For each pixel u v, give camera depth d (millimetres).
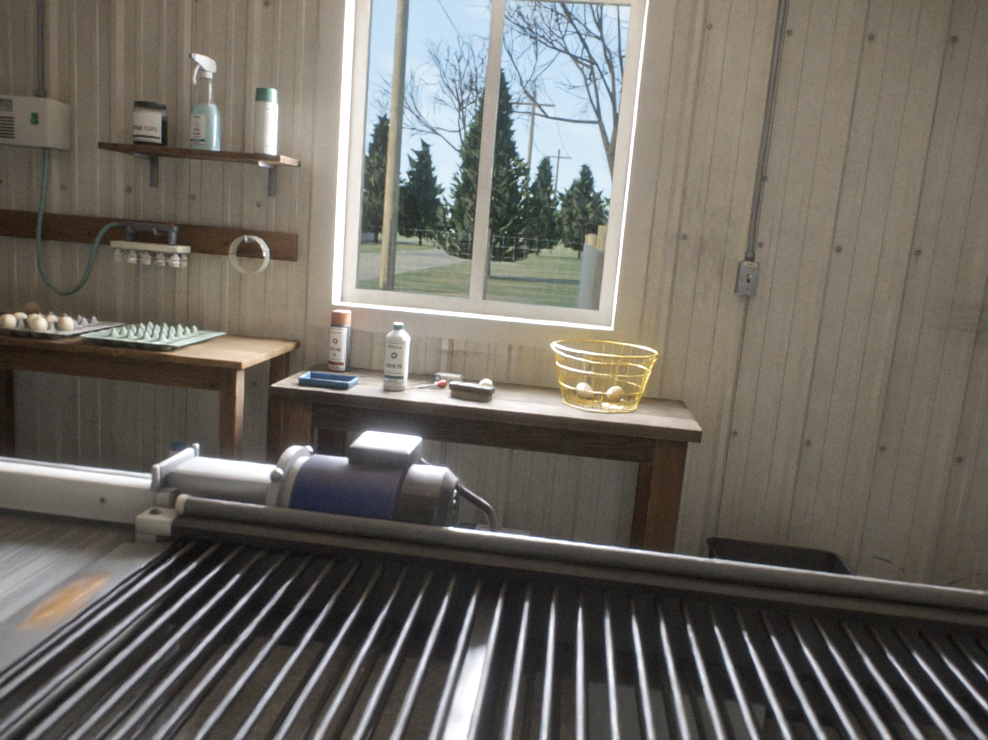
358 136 2509
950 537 2427
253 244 2485
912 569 2457
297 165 2416
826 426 2413
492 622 764
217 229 2490
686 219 2364
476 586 833
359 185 2533
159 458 2684
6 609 739
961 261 2295
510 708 623
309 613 922
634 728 915
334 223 2462
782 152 2301
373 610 912
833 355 2376
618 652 862
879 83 2240
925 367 2354
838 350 2372
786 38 2252
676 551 2534
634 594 873
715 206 2348
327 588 914
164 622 715
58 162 2557
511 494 2566
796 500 2463
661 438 2058
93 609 743
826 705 793
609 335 2422
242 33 2425
